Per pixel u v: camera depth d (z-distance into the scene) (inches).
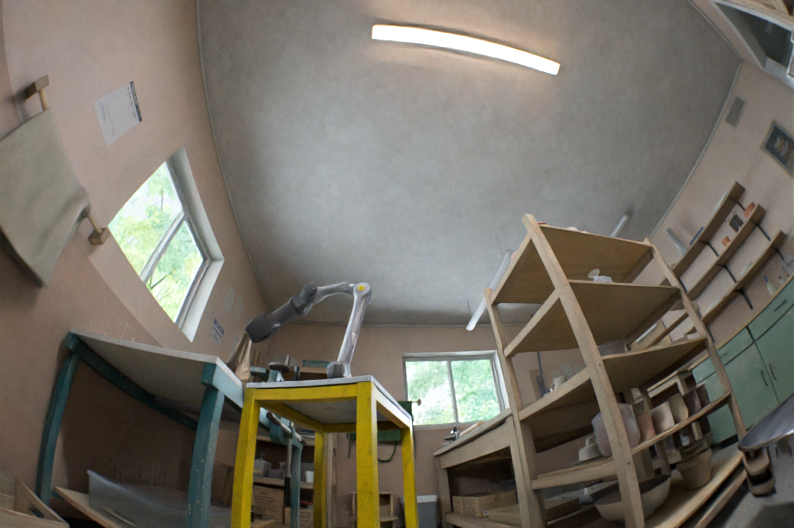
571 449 103.02
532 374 127.63
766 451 7.00
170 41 34.52
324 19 47.27
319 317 133.75
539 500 31.72
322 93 61.28
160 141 42.69
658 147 70.01
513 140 73.10
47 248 16.70
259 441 95.04
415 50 54.74
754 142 41.31
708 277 66.87
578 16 44.27
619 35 45.46
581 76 56.86
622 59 50.59
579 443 104.82
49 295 19.21
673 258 89.06
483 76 59.60
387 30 49.59
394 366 126.52
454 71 58.82
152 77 33.95
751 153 43.95
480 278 118.16
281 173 77.22
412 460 34.01
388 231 96.83
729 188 57.43
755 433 12.36
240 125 64.27
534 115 67.02
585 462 30.73
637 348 106.21
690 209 78.38
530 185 84.64
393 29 49.51
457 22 49.37
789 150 26.49
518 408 42.31
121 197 34.39
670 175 78.01
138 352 24.44
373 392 25.38
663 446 36.62
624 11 39.64
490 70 58.31
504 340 51.16
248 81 55.70
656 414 26.99
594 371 26.86
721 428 43.90
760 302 45.32
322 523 29.55
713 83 45.93
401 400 113.22
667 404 26.66
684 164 73.37
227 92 56.63
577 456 100.48
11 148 8.33
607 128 67.74
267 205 85.08
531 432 45.64
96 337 22.87
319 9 45.23
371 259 106.42
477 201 89.10
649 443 20.47
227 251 82.34
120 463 27.19
